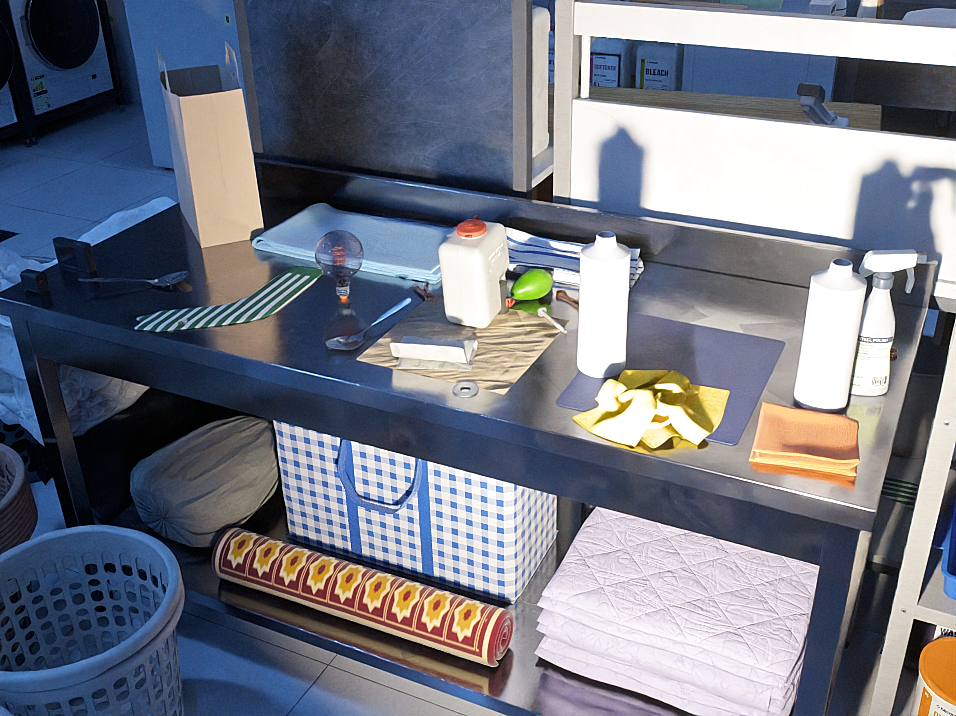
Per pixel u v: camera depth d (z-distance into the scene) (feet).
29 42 18.315
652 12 6.659
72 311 6.703
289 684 7.620
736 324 6.366
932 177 6.369
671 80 15.053
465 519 7.180
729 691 6.215
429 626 6.872
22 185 17.096
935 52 6.053
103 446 8.665
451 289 6.254
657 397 5.452
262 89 8.236
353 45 7.696
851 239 6.758
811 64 13.295
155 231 7.853
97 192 16.736
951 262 6.548
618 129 7.115
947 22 6.325
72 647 7.233
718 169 6.935
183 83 7.793
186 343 6.298
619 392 5.534
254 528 8.179
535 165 7.987
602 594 6.552
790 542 5.112
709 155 6.919
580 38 7.250
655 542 6.976
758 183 6.859
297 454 7.580
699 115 6.827
